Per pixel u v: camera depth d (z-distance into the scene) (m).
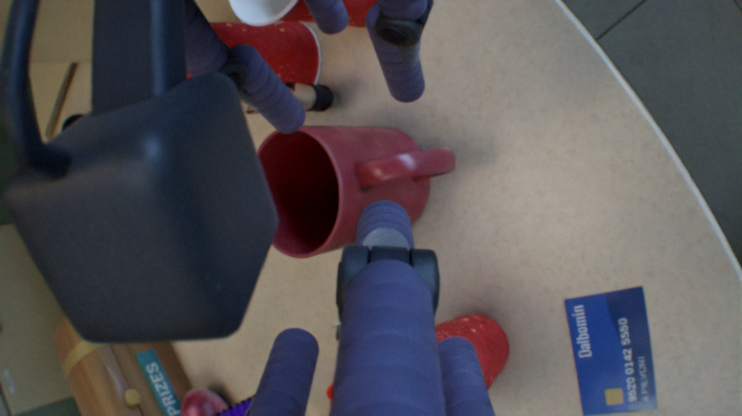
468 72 0.328
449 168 0.299
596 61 0.275
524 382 0.330
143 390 0.557
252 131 0.465
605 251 0.287
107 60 0.054
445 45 0.335
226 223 0.050
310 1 0.182
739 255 0.795
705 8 0.769
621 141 0.273
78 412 1.568
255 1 0.312
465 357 0.137
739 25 0.731
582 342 0.301
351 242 0.316
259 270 0.058
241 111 0.059
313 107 0.377
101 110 0.053
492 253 0.335
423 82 0.182
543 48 0.294
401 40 0.140
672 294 0.263
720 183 0.808
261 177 0.063
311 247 0.327
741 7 0.720
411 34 0.136
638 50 0.874
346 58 0.388
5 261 1.655
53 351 1.628
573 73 0.285
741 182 0.780
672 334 0.264
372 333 0.063
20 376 1.472
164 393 0.573
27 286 1.681
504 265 0.331
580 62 0.281
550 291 0.313
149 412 0.544
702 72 0.799
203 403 0.521
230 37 0.344
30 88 2.135
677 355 0.263
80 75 0.732
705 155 0.821
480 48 0.320
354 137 0.310
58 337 0.577
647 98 0.880
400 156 0.278
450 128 0.342
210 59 0.136
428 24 0.341
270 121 0.183
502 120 0.319
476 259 0.343
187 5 0.117
